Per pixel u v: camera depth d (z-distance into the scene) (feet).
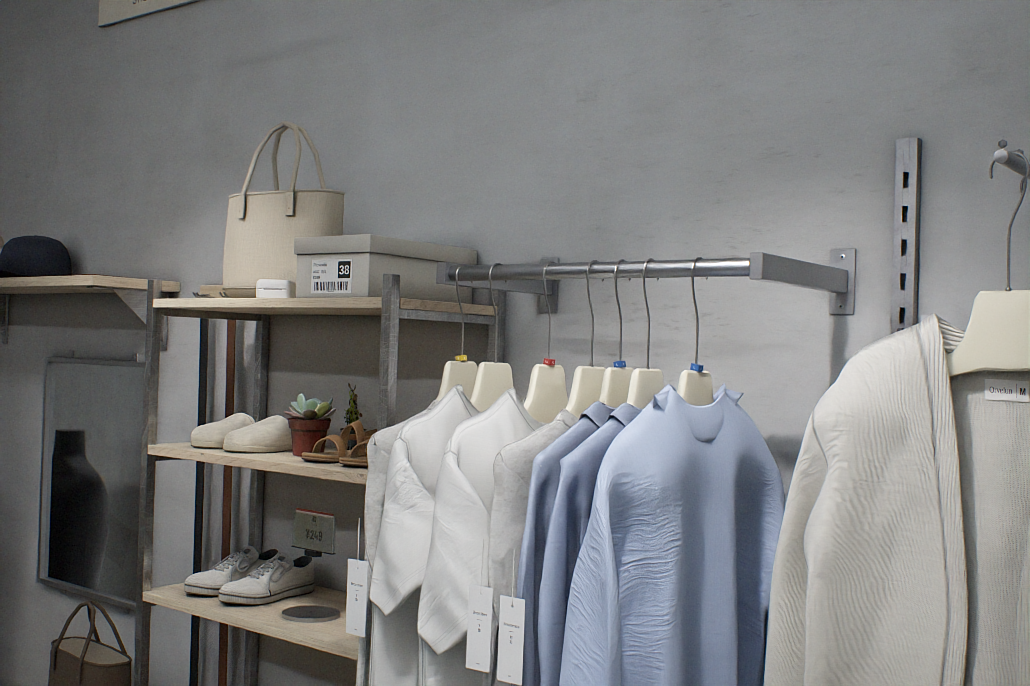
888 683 4.415
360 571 5.458
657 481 4.715
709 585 5.155
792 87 5.939
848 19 5.761
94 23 10.047
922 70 5.520
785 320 5.923
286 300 6.799
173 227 9.215
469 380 6.088
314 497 8.082
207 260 8.925
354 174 7.937
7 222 10.869
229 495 8.474
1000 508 4.221
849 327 5.709
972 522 4.283
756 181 6.050
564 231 6.813
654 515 4.733
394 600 5.255
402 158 7.657
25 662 10.425
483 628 4.893
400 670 5.423
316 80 8.212
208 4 9.032
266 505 8.399
